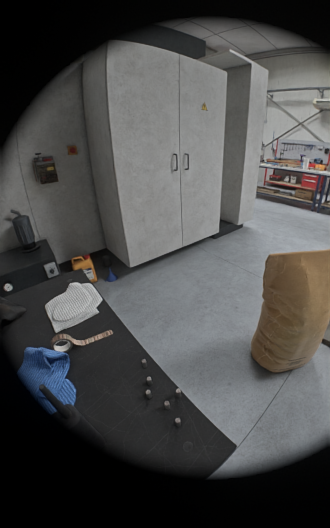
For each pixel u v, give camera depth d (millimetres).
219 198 2515
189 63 1583
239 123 2495
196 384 1107
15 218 1397
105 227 2065
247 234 3096
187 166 1986
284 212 4225
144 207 1793
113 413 301
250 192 2991
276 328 1058
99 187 1844
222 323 1528
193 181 2110
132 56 1245
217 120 2055
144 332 1424
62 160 1651
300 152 6421
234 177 2823
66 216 1841
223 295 1816
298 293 927
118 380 355
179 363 1223
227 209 3096
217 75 1838
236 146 2640
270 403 1014
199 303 1715
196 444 269
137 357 403
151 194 1800
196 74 1675
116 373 367
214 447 266
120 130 1411
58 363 365
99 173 1742
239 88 2323
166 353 1282
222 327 1493
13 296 529
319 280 939
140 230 1843
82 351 403
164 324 1500
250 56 6136
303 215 4092
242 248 2665
